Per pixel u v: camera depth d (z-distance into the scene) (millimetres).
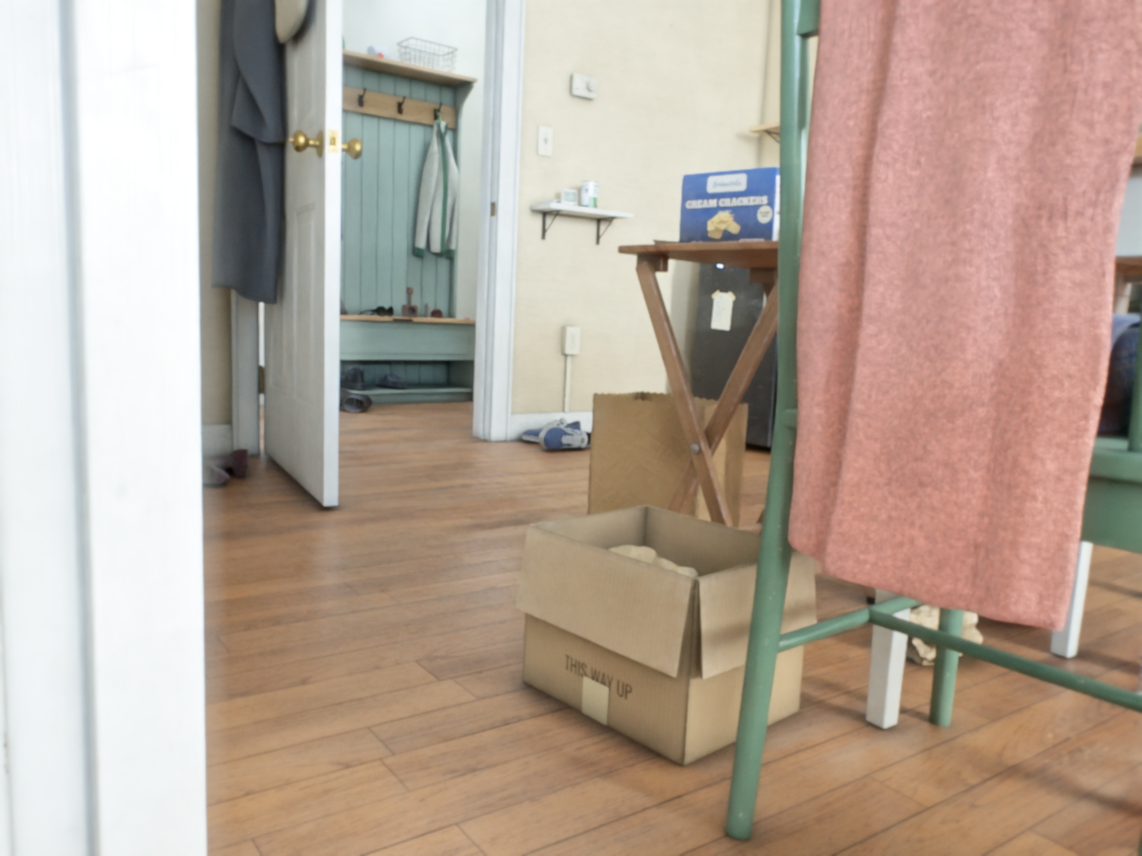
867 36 741
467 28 5154
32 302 342
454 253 5125
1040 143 634
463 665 1344
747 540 1280
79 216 343
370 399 4514
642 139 3858
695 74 3980
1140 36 587
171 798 398
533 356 3687
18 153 333
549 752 1091
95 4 336
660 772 1055
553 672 1240
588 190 3582
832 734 1173
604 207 3792
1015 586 662
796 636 948
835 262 775
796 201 843
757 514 2480
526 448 3476
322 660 1339
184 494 384
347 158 4818
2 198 331
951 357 676
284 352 2725
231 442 3008
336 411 2272
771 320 1411
